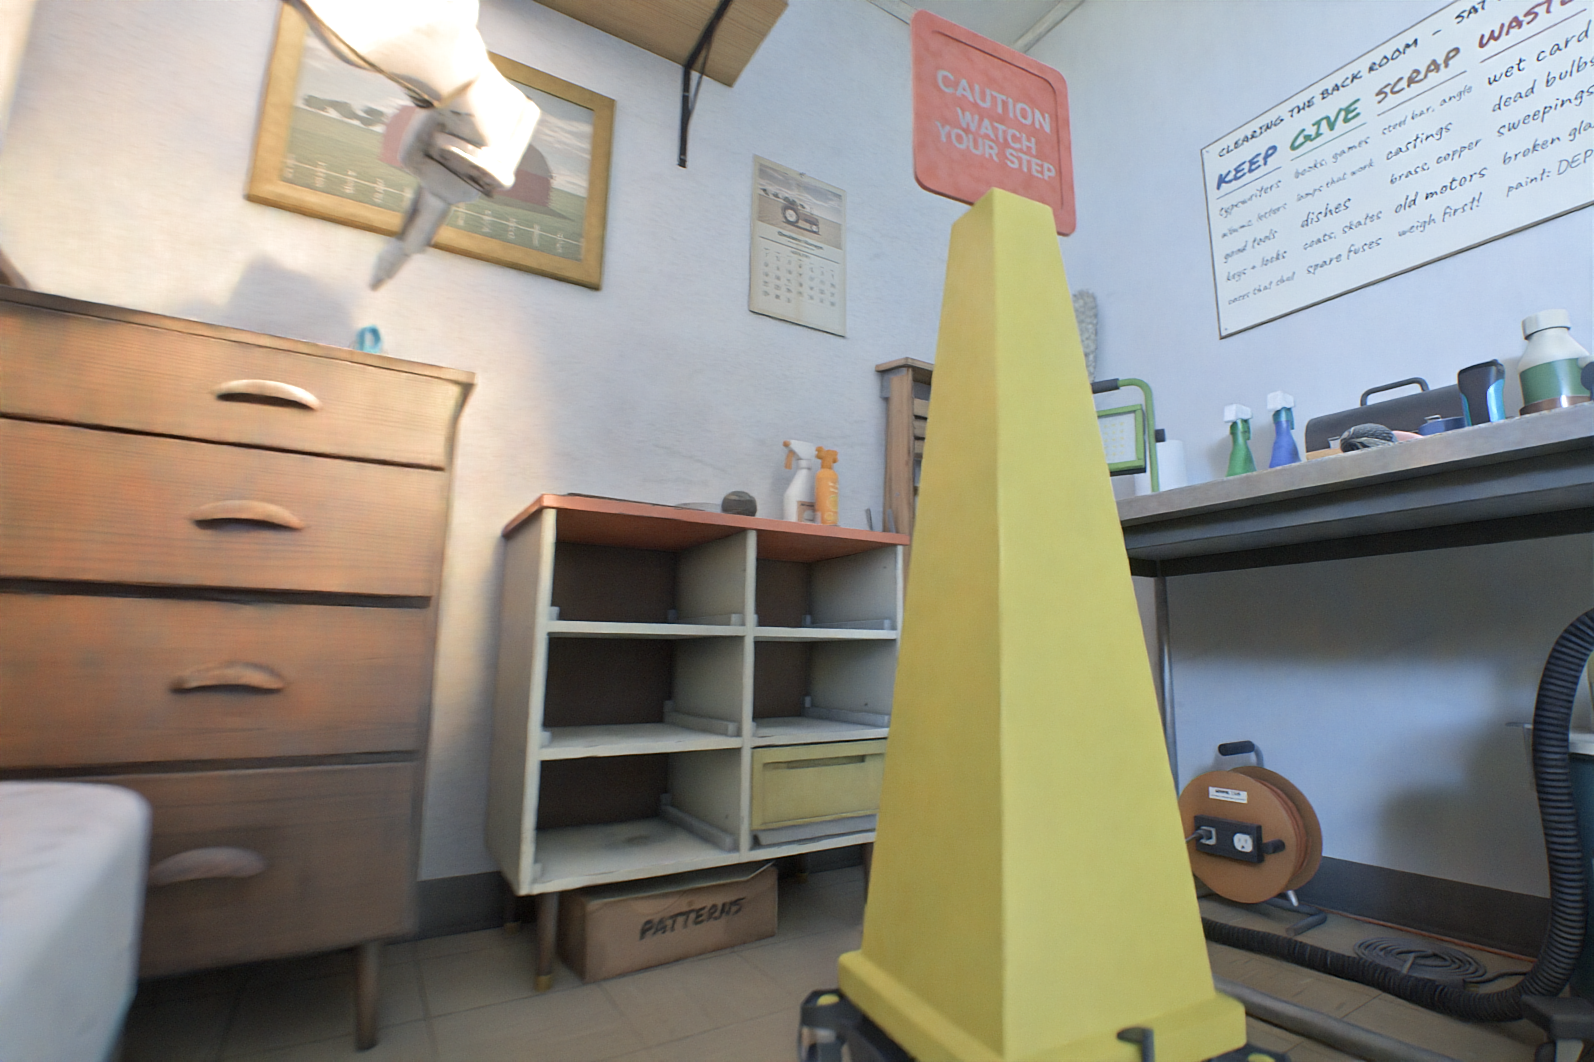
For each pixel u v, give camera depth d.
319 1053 0.883
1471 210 1.320
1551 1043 0.812
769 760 1.284
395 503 0.927
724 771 1.311
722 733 1.293
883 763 1.420
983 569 0.761
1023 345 0.830
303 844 0.837
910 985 0.744
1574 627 0.842
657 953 1.169
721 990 1.083
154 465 0.801
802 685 1.730
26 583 0.762
